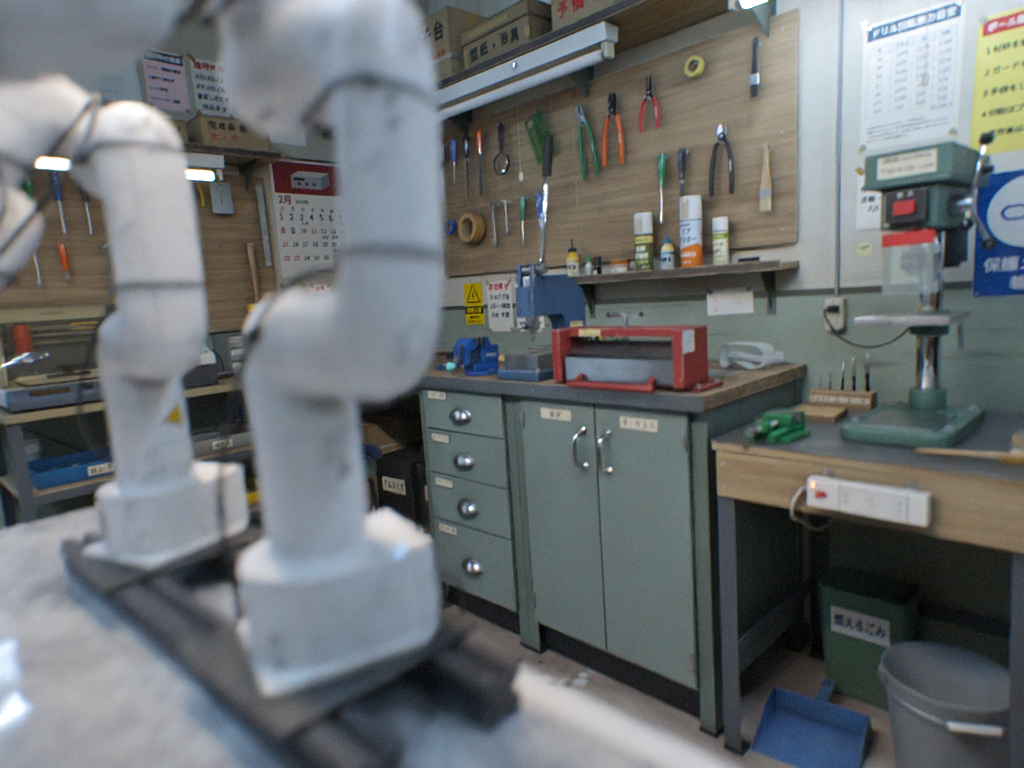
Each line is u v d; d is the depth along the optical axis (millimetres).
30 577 849
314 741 433
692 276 2101
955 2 1540
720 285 2039
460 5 2648
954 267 1612
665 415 1585
